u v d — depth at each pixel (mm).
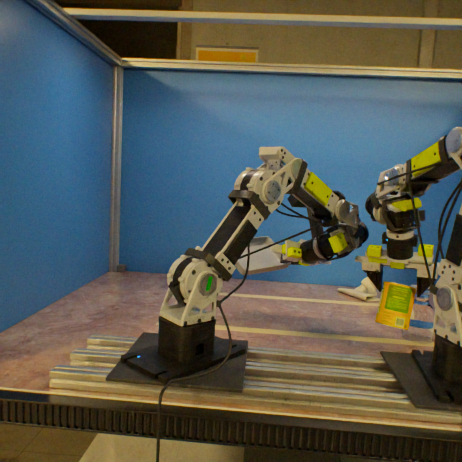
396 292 1051
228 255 837
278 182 894
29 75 1072
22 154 1063
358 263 1662
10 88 998
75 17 1220
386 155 1611
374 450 698
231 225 876
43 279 1204
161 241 1712
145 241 1717
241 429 710
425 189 954
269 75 1611
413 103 1583
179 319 794
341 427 703
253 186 870
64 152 1281
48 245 1220
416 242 996
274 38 2136
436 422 728
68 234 1340
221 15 1168
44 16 1124
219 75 1625
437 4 2057
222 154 1656
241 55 2150
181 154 1668
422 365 841
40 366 856
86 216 1466
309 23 1170
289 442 706
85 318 1150
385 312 1057
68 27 1214
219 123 1644
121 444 1612
